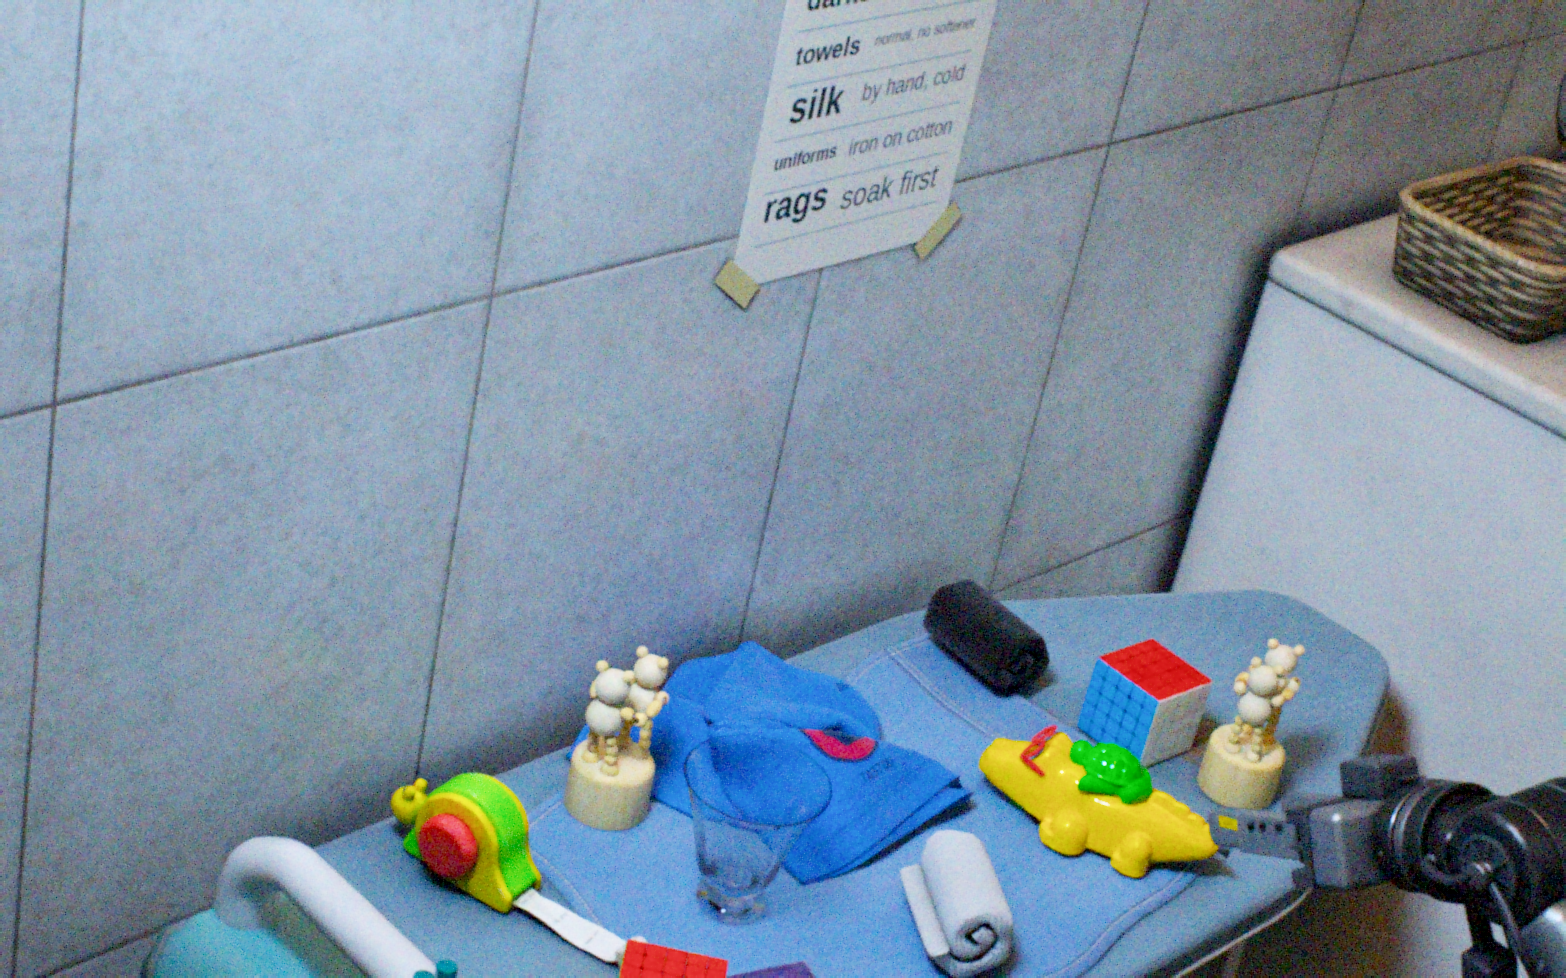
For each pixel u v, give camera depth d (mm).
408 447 1686
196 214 1478
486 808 1733
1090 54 2004
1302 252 2312
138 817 1674
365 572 1713
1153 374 2295
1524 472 2200
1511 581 2232
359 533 1692
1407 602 2307
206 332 1523
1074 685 2107
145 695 1627
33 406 1461
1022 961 1803
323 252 1557
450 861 1736
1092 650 2155
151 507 1557
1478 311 2240
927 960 1786
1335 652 2222
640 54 1664
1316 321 2303
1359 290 2268
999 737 2024
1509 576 2232
